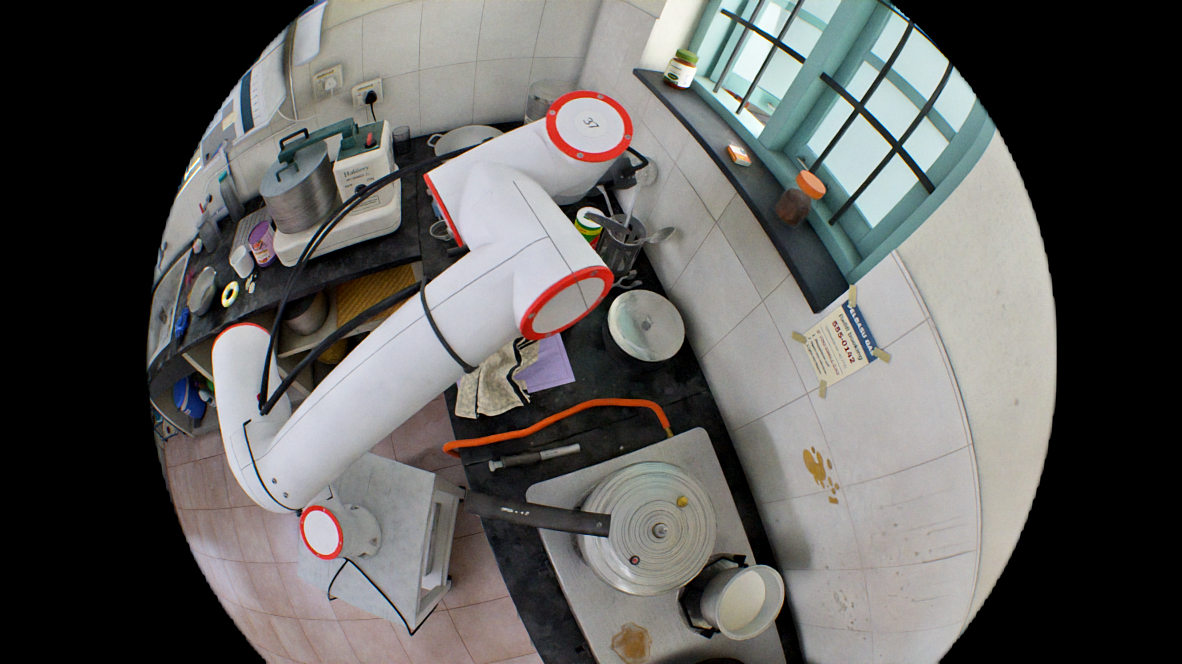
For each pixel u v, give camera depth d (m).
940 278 0.332
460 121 1.123
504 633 1.215
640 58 0.775
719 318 0.838
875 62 0.359
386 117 0.944
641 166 0.430
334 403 0.241
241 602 0.698
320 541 0.507
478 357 0.272
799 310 0.610
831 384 0.570
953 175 0.305
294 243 0.716
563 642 0.612
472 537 1.373
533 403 0.820
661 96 0.748
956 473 0.323
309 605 0.963
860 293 0.475
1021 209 0.134
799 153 0.667
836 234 0.617
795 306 0.617
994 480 0.244
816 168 0.607
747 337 0.763
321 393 0.246
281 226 0.657
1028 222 0.125
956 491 0.318
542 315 0.263
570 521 0.484
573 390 0.854
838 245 0.606
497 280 0.249
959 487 0.313
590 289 0.275
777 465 0.744
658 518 0.499
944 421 0.351
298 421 0.243
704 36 0.680
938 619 0.267
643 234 0.943
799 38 0.565
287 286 0.322
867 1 0.218
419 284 0.280
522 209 0.257
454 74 0.916
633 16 0.712
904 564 0.405
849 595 0.533
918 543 0.382
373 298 1.228
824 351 0.572
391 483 0.784
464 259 0.260
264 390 0.280
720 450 0.876
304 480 0.246
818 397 0.606
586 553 0.477
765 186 0.662
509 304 0.255
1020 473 0.181
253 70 0.248
